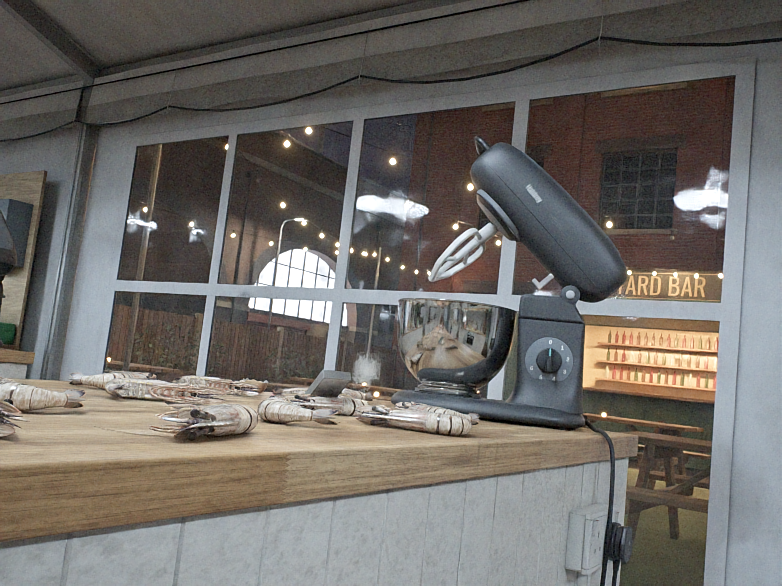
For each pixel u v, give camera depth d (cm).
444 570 76.1
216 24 283.6
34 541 38.2
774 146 179.3
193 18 284.1
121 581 42.8
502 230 138.0
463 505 79.2
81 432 50.8
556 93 211.9
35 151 359.1
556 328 128.9
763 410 172.2
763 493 169.6
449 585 77.2
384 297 233.8
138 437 51.5
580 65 210.1
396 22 239.0
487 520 84.5
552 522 102.3
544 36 208.2
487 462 81.1
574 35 203.5
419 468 68.7
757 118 182.3
